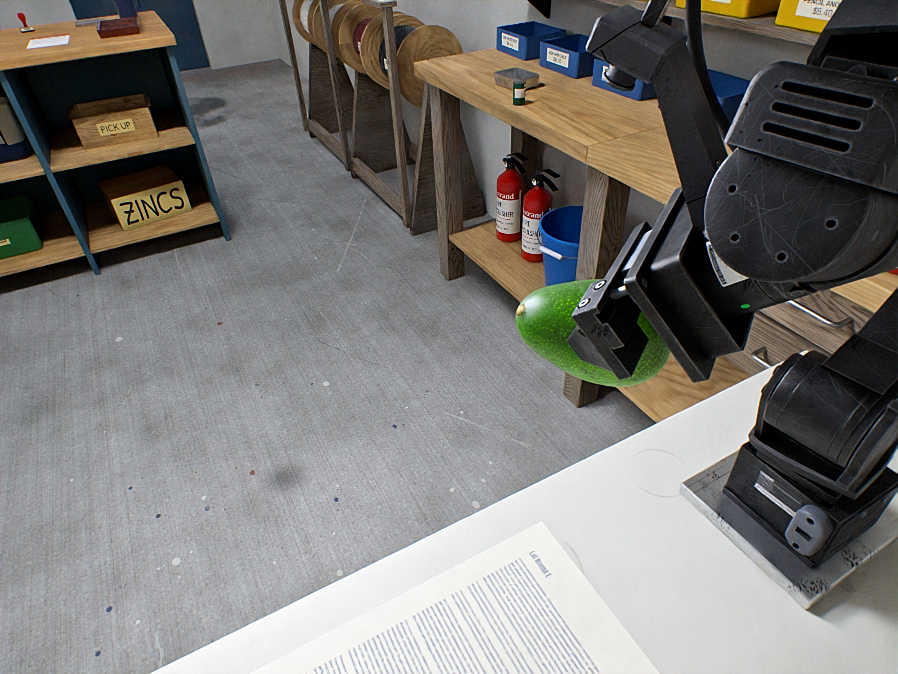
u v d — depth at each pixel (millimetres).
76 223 2524
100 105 2660
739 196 228
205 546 1563
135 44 2261
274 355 2176
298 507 1647
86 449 1851
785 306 1106
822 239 208
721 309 303
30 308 2490
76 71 2695
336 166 3559
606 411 1883
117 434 1896
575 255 1844
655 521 568
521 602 511
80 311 2457
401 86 2486
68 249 2633
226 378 2087
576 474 616
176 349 2229
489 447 1787
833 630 482
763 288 283
